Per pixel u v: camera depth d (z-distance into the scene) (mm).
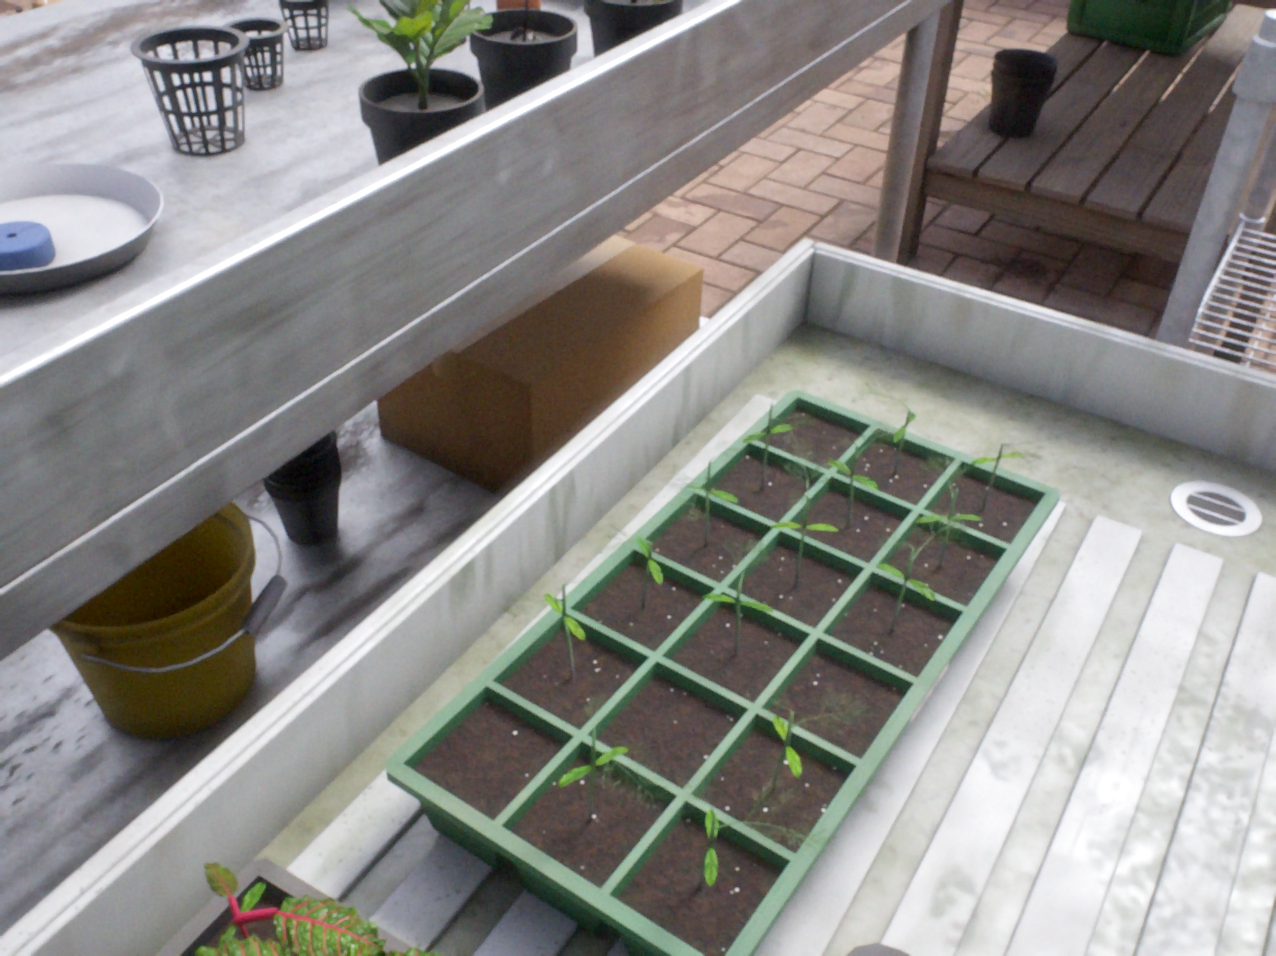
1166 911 612
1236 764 687
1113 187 2429
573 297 1634
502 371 1486
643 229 2773
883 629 697
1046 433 946
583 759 616
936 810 662
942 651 673
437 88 925
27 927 516
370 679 662
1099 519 857
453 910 600
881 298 1018
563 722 625
